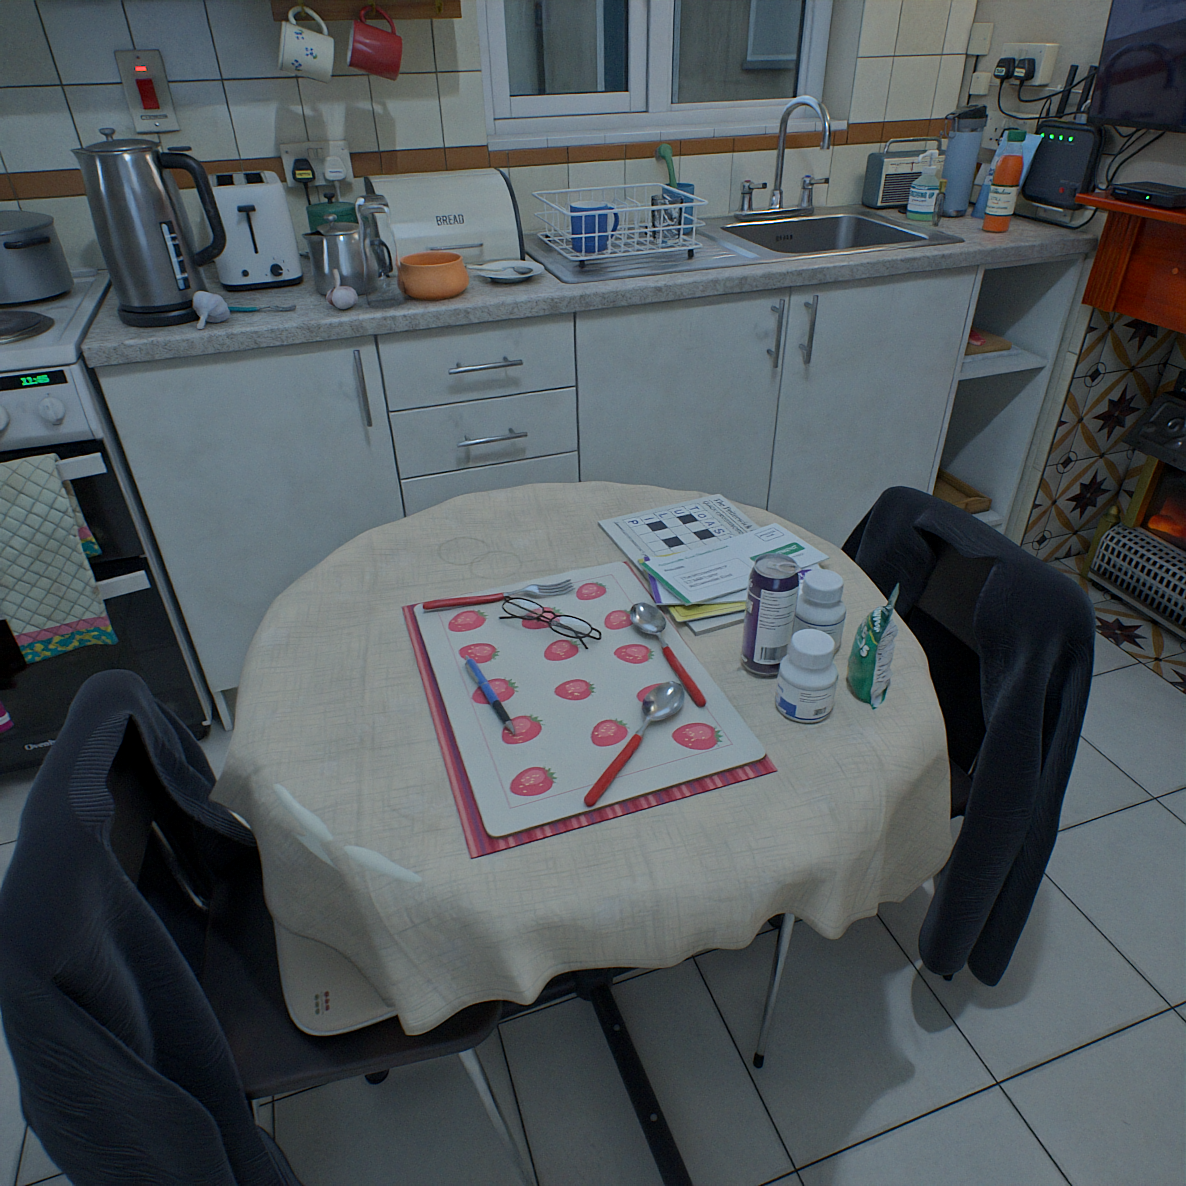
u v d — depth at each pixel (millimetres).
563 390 1796
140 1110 782
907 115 2322
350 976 958
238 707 907
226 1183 885
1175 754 1876
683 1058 1344
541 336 1717
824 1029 1379
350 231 1622
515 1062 1344
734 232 2195
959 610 1203
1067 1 1985
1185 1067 1320
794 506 2180
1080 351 2142
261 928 1049
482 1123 1270
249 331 1510
